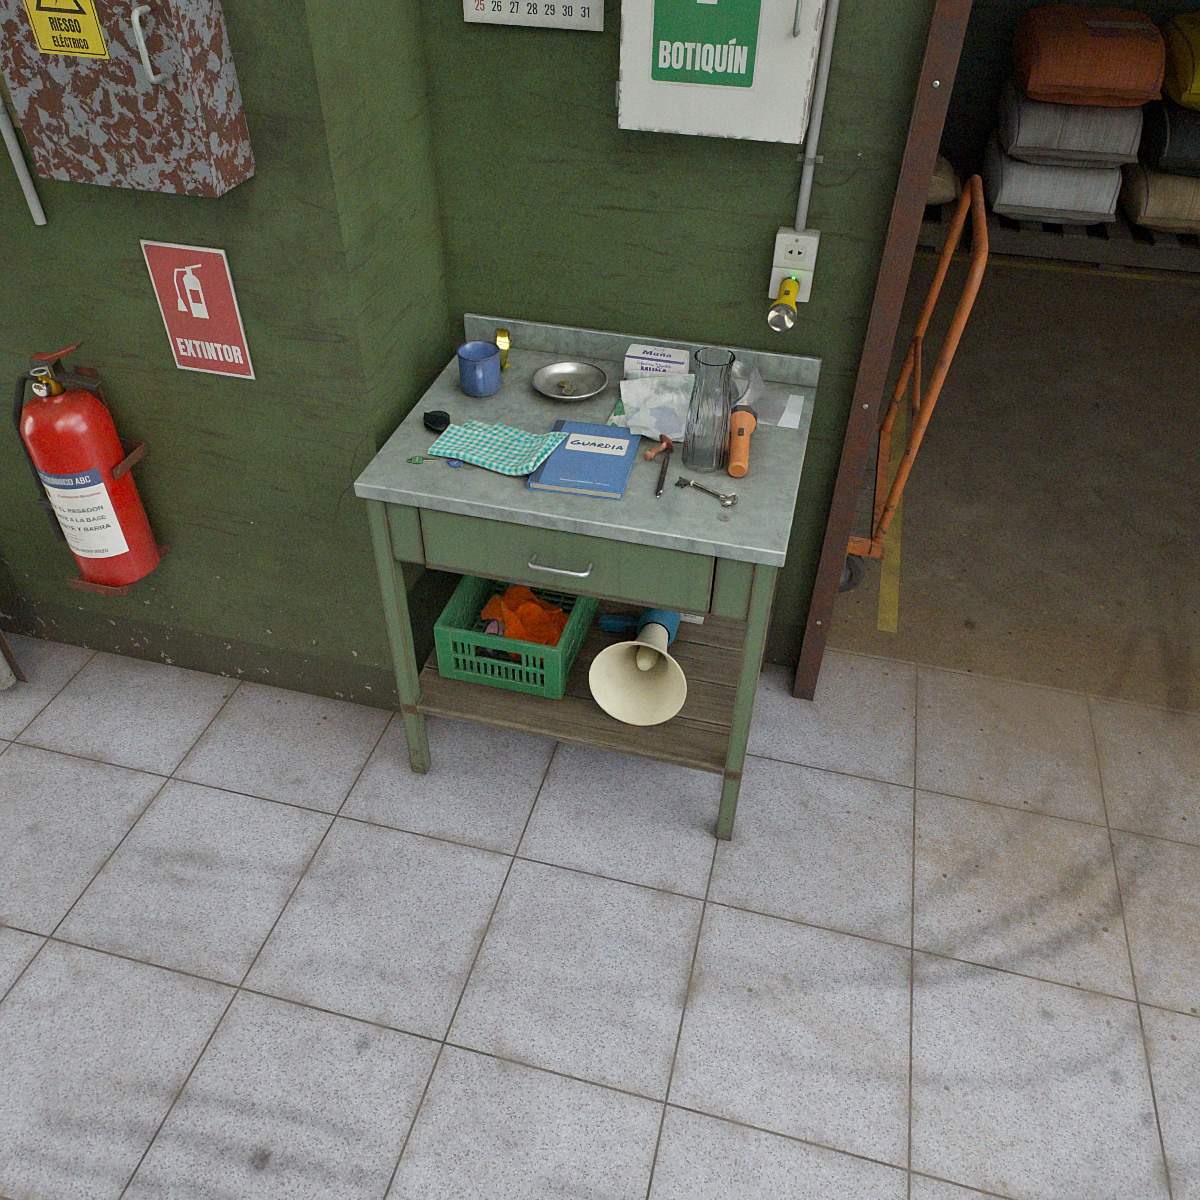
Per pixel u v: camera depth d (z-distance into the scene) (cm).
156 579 225.7
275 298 169.8
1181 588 272.5
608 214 186.5
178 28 133.2
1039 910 196.3
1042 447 327.0
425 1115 165.7
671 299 194.0
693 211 182.1
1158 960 188.6
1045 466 318.3
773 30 148.3
